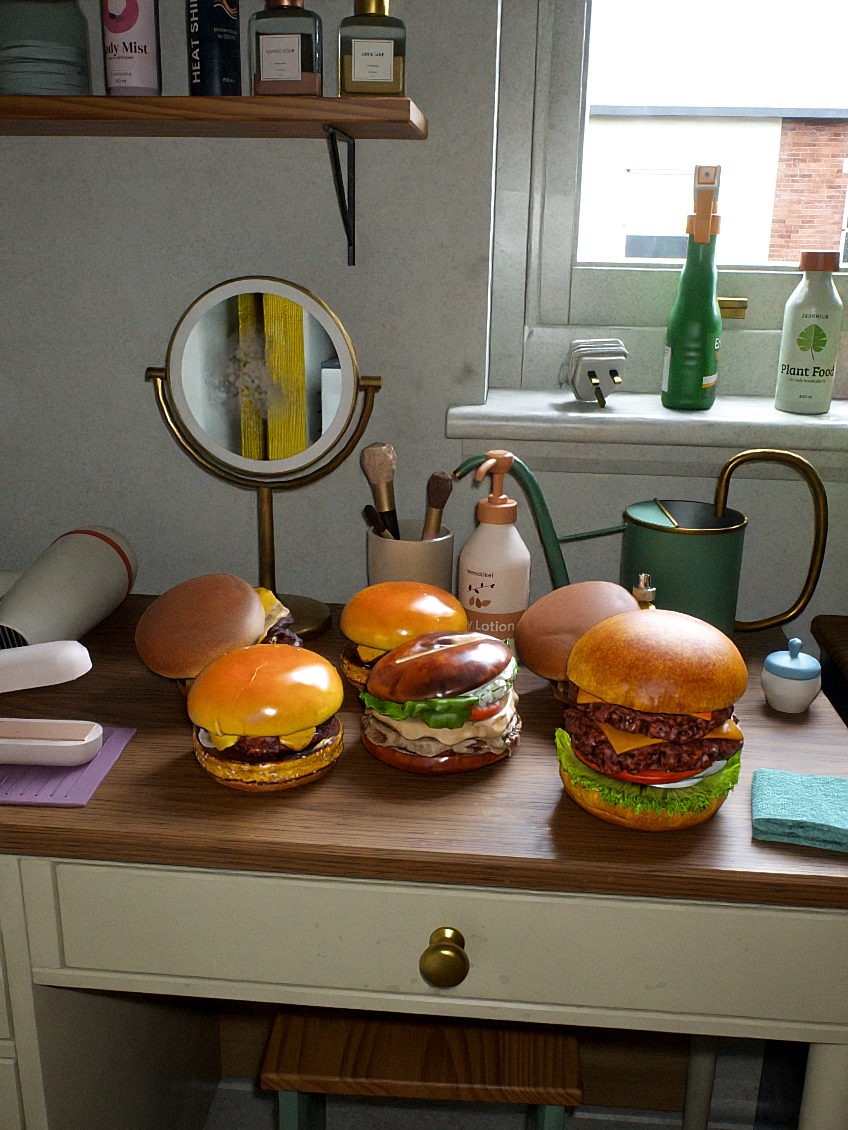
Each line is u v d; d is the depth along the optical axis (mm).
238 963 702
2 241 1031
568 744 719
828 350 1001
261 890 684
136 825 671
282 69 872
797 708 844
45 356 1060
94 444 1083
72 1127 804
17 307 1048
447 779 735
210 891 688
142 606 1060
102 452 1085
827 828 652
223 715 692
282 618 852
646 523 916
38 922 707
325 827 673
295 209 999
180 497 1092
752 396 1129
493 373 1156
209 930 697
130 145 994
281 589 1112
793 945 663
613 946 674
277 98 822
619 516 1058
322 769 721
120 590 992
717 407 1050
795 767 761
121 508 1101
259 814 686
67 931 707
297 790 717
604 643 665
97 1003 846
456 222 990
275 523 1091
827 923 656
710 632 668
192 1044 1127
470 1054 909
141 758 756
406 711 716
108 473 1091
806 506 1039
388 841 659
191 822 675
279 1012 955
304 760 706
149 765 746
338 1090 883
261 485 973
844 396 1132
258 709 689
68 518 1109
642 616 679
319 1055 904
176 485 1088
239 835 662
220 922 694
